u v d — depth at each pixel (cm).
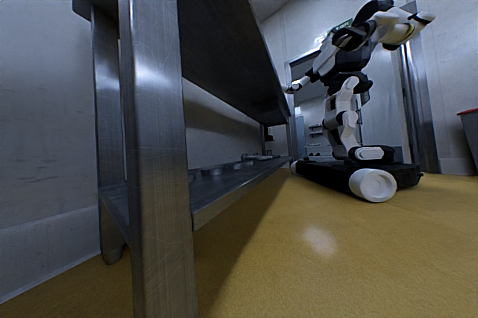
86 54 30.2
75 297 19.0
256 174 28.8
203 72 46.9
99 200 23.4
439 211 38.0
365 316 15.3
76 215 25.9
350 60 68.4
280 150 153.6
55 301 18.6
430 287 18.0
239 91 62.8
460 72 80.8
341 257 23.7
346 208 42.7
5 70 21.6
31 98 23.4
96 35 24.9
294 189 66.0
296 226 34.0
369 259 23.0
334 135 79.4
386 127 122.1
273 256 24.7
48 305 18.1
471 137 72.1
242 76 50.5
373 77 136.3
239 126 100.9
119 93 27.3
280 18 150.2
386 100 117.7
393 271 20.6
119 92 27.3
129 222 9.4
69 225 25.0
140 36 8.6
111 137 25.5
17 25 22.9
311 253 24.9
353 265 22.0
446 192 52.3
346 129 68.2
